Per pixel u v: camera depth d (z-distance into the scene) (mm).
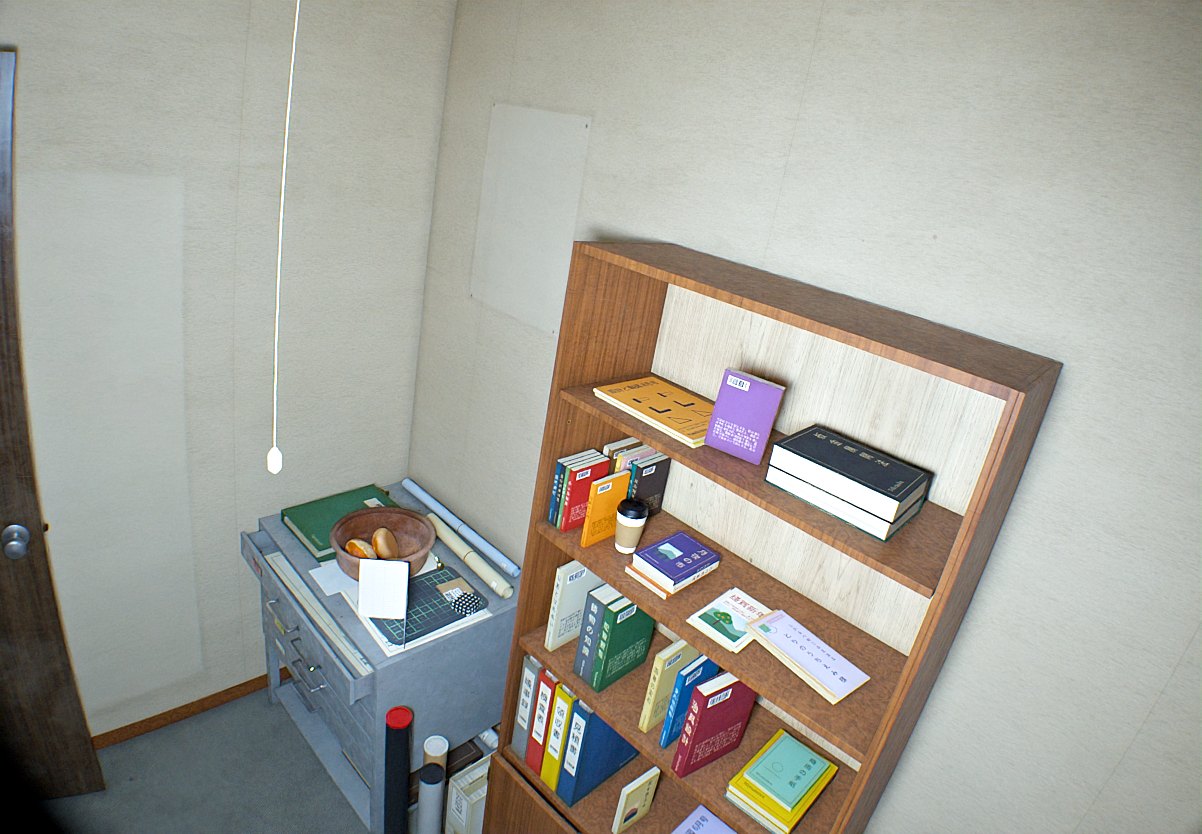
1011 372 895
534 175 1816
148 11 1400
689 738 1214
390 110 1941
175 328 1680
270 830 1731
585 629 1421
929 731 1232
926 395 1172
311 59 1723
